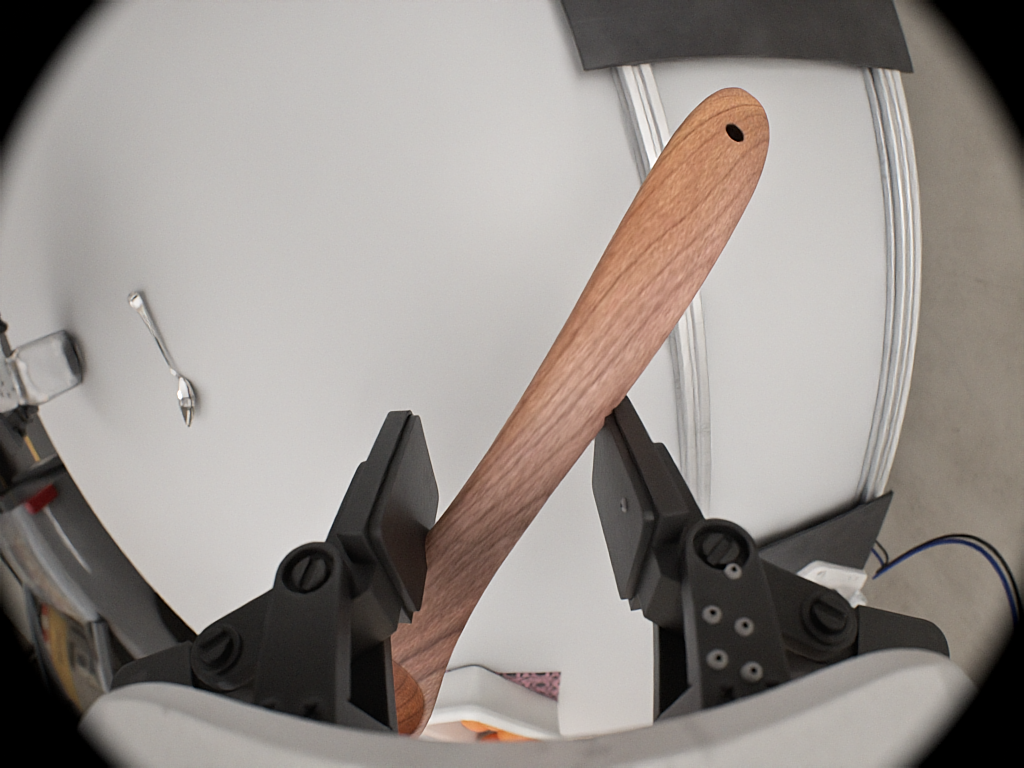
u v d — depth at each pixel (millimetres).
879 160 187
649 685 460
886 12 117
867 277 225
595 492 95
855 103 173
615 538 74
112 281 240
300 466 305
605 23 155
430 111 201
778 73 175
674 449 286
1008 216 181
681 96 190
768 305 240
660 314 79
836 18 130
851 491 307
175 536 371
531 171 215
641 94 179
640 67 170
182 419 294
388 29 177
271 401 281
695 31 152
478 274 240
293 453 300
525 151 210
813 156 195
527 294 245
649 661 424
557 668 428
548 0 169
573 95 195
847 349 249
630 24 154
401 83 193
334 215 226
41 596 838
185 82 178
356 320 254
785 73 174
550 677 433
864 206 204
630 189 216
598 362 79
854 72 162
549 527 319
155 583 440
